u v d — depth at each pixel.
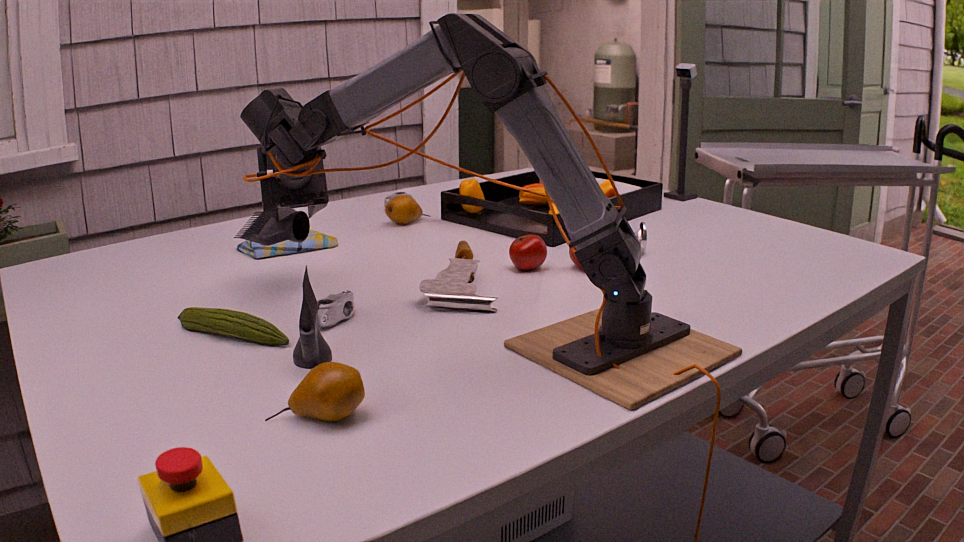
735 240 1.427
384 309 1.100
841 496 1.963
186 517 0.552
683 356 0.914
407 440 0.756
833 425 2.346
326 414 0.767
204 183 1.813
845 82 2.945
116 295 1.158
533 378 0.887
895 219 4.503
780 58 2.807
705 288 1.172
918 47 4.244
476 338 0.999
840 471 2.085
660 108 2.819
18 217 1.537
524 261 1.236
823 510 1.562
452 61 0.870
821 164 1.879
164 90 1.681
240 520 0.621
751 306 1.095
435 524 0.647
